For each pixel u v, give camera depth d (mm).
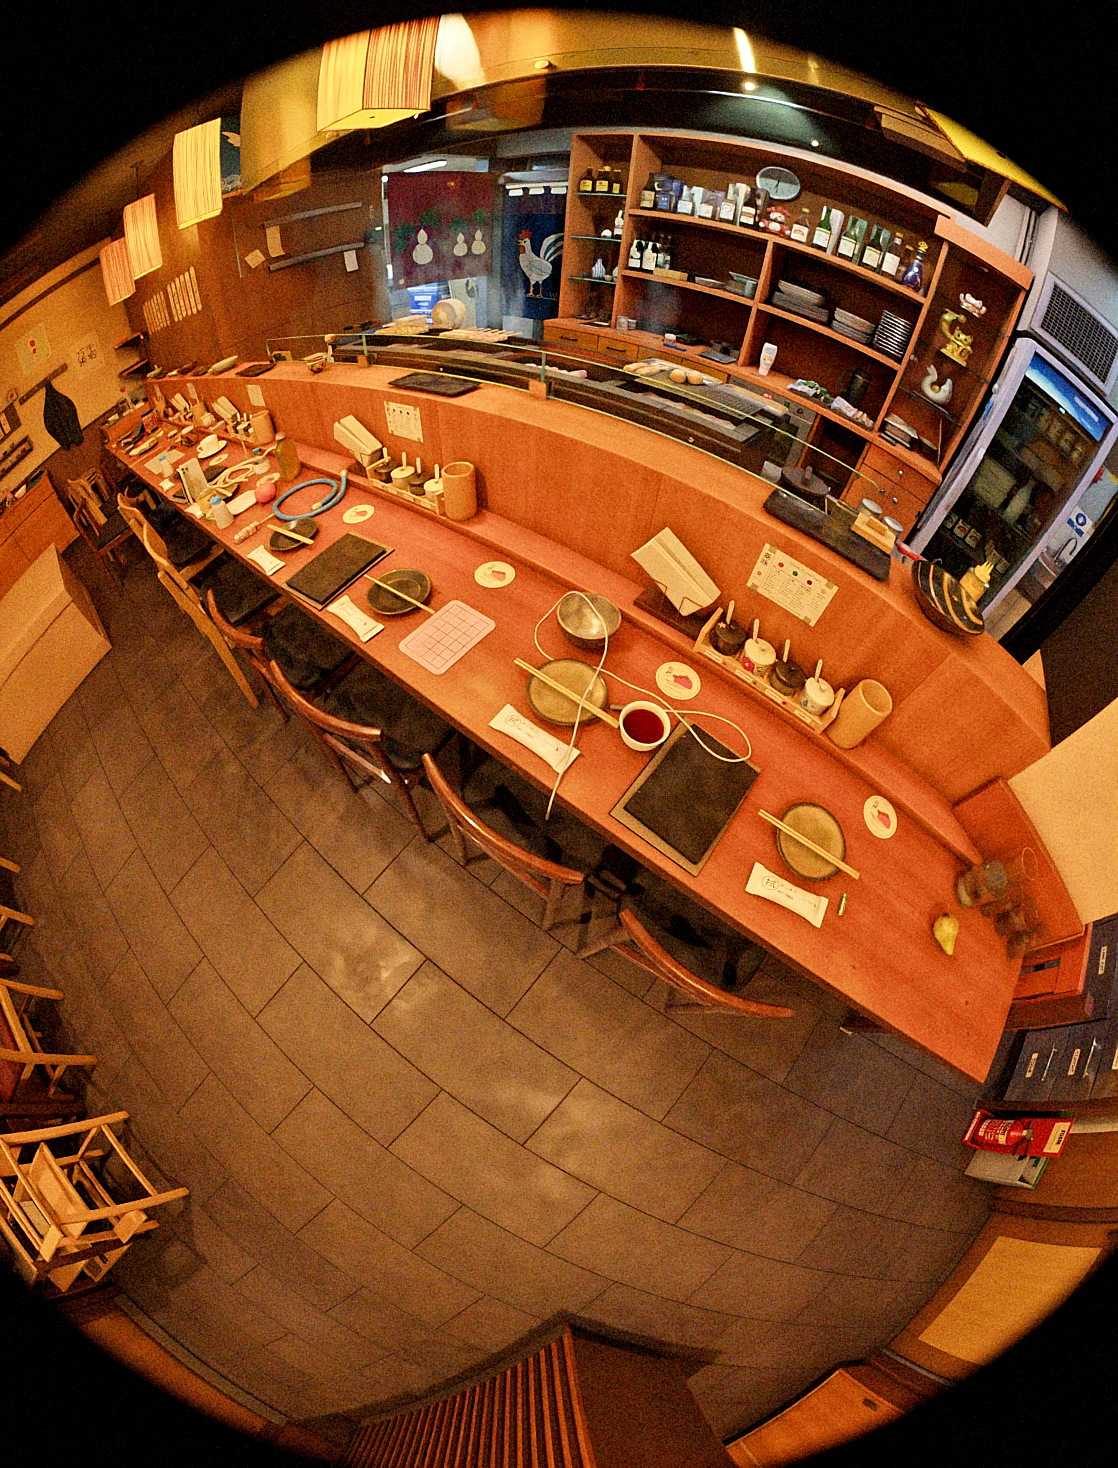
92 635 1675
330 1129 1028
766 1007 691
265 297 1308
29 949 1049
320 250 1270
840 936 703
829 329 1391
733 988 935
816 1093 1136
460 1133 1074
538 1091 1156
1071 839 523
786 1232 867
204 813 1475
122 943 1191
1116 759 391
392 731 1184
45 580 1426
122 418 1936
